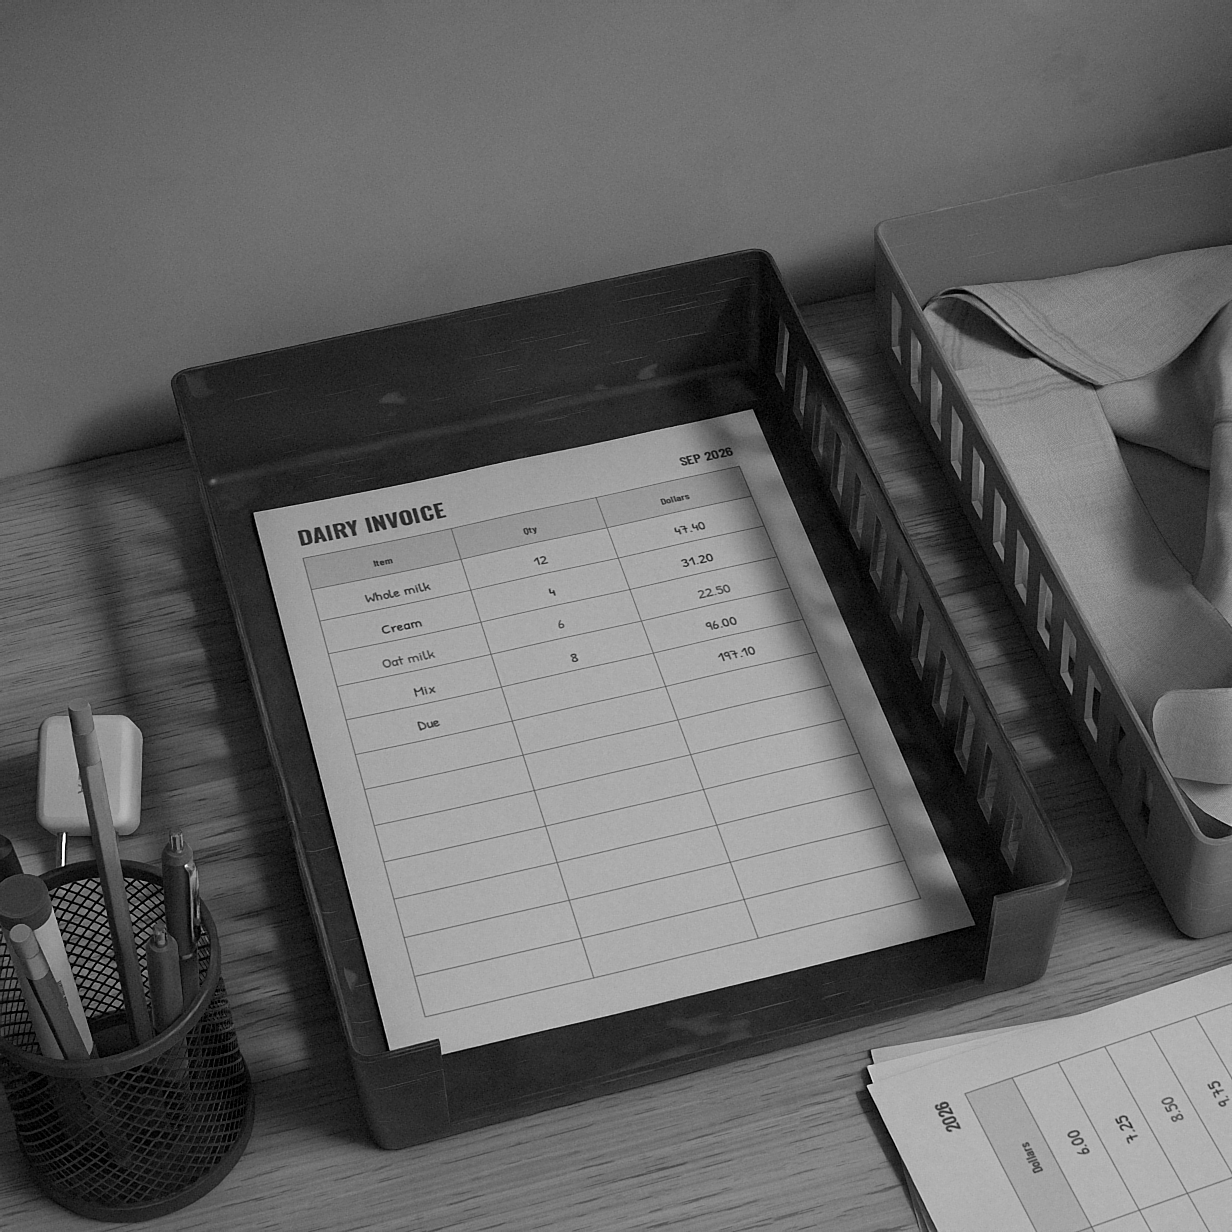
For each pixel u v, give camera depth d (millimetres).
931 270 1225
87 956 1039
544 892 1047
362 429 1197
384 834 1066
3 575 1166
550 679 1116
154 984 889
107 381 1186
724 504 1176
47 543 1178
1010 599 1136
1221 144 1269
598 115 1157
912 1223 958
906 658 1105
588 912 1041
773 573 1150
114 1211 959
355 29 1092
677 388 1223
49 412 1189
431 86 1122
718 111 1173
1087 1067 991
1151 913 1040
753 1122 986
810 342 1152
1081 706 1077
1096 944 1031
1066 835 1064
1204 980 1014
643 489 1183
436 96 1127
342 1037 1013
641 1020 1010
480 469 1193
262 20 1077
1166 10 1202
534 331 1186
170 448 1213
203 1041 923
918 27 1171
